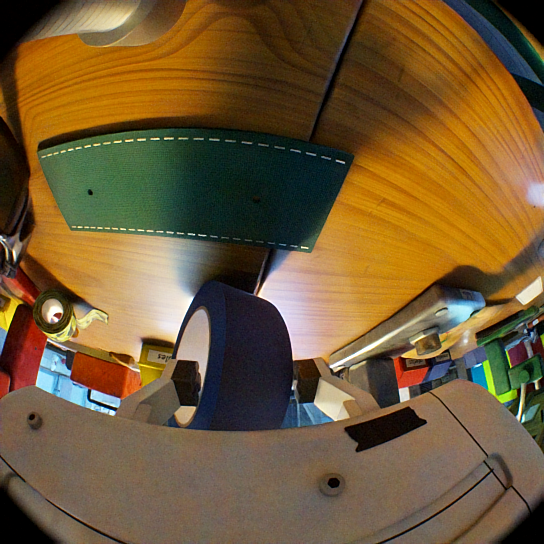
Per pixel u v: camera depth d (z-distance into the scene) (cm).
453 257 12.5
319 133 6.8
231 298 10.6
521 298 20.6
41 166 5.3
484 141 5.4
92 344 36.9
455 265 13.3
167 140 6.3
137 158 6.7
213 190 8.4
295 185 8.4
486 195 7.8
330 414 8.1
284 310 18.3
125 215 9.0
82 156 5.9
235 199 8.9
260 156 7.3
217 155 7.1
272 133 6.8
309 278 14.4
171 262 12.8
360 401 6.8
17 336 12.6
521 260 12.5
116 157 6.4
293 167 7.7
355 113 5.9
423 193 8.5
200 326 15.4
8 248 5.1
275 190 8.6
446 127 5.6
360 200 9.2
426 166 7.3
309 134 6.8
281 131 6.7
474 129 5.1
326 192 8.6
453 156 6.6
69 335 17.4
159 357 28.2
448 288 14.9
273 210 9.4
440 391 5.8
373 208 9.6
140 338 27.1
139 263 12.7
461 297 14.8
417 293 16.7
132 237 10.7
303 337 24.4
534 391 228.6
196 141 6.6
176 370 8.1
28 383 12.2
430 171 7.5
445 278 14.8
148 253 12.0
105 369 45.6
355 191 8.8
